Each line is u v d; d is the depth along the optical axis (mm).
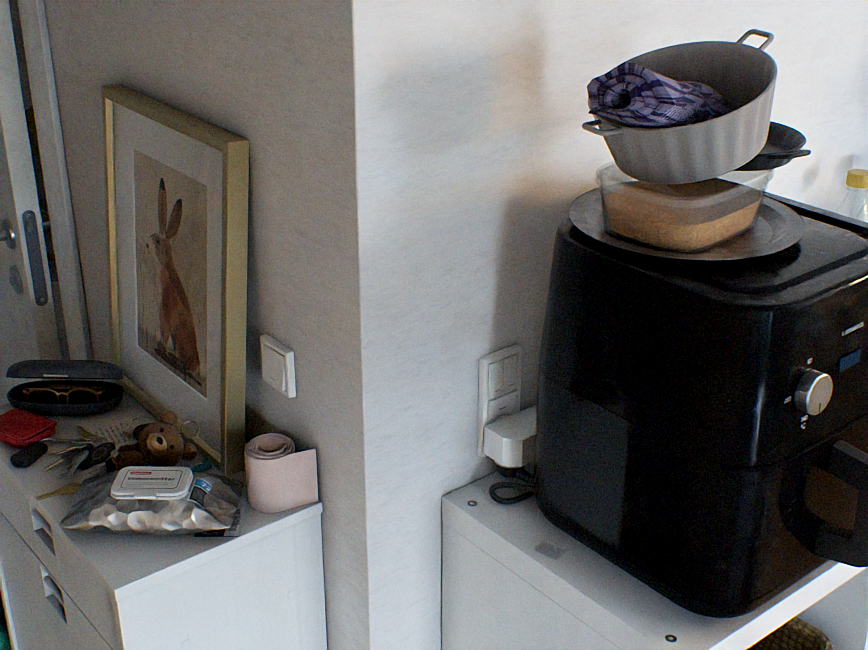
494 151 1308
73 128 1778
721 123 1105
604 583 1291
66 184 1851
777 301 1081
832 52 1665
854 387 1190
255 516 1425
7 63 1823
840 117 1735
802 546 1233
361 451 1345
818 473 1199
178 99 1471
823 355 1132
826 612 1497
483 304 1381
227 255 1391
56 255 1958
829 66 1672
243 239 1397
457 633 1508
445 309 1344
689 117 1122
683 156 1133
